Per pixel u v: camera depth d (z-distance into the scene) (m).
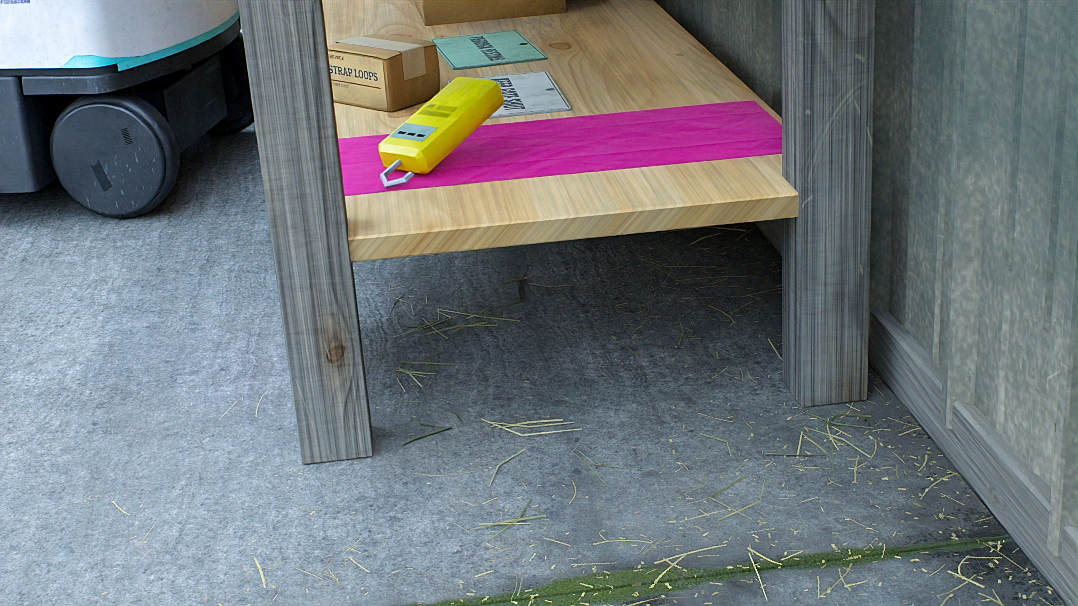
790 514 1.330
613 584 1.243
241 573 1.294
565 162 1.581
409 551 1.311
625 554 1.285
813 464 1.411
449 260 1.985
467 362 1.677
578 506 1.366
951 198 1.324
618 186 1.498
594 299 1.827
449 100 1.613
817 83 1.397
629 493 1.382
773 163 1.538
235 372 1.690
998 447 1.295
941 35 1.358
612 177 1.527
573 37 2.157
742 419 1.506
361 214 1.466
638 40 2.113
